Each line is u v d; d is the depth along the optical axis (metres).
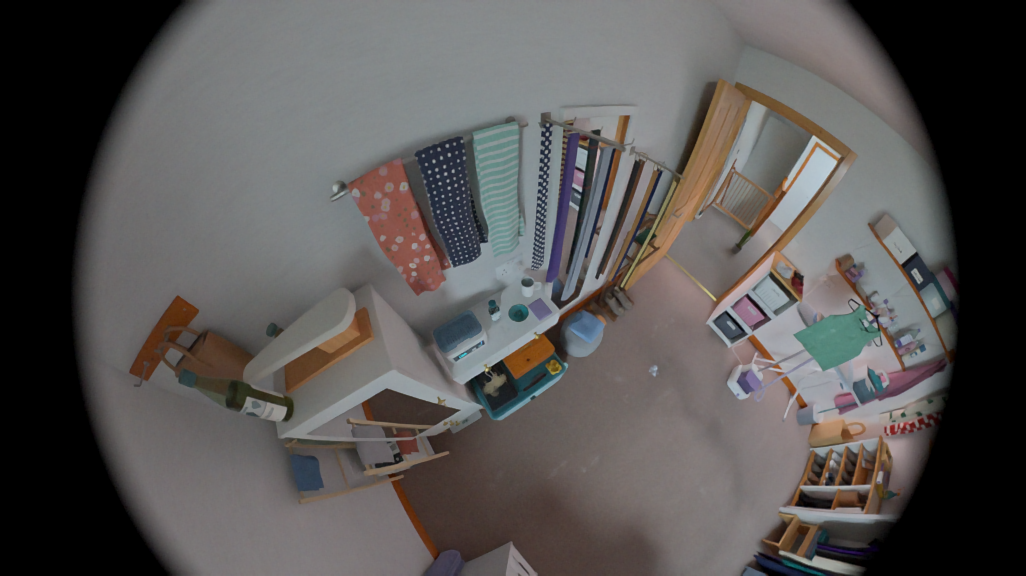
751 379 1.320
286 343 0.368
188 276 0.202
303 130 0.257
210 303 0.276
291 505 0.468
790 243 1.052
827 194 0.607
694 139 1.125
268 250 0.349
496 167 0.524
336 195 0.355
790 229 1.012
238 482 0.310
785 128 1.984
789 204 2.425
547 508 1.224
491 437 1.554
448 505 1.249
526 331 0.983
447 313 0.992
